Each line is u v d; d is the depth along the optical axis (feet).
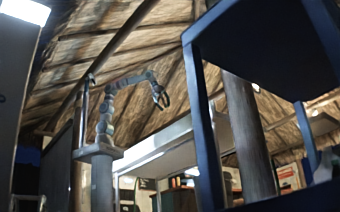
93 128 21.244
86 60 13.170
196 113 2.719
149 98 21.970
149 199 21.220
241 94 5.085
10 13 3.334
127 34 11.004
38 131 18.171
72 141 12.343
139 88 21.062
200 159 2.515
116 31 11.955
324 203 1.495
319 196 1.535
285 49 3.311
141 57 18.603
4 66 3.005
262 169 4.389
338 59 1.660
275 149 29.427
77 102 13.210
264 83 4.016
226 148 7.608
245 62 3.513
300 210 1.610
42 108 16.780
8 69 3.027
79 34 10.481
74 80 14.987
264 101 26.194
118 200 8.403
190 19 16.539
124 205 17.209
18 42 3.256
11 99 2.915
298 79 3.980
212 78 23.564
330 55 1.716
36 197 10.087
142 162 7.744
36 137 19.398
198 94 2.771
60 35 9.933
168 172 9.385
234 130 4.951
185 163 8.564
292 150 28.338
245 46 3.221
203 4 14.350
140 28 13.101
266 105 26.395
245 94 5.085
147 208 20.733
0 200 2.394
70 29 10.097
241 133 4.779
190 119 6.336
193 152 7.654
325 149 3.760
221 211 2.132
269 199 1.812
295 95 4.434
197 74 2.904
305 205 1.593
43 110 17.423
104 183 6.383
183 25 15.823
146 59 19.628
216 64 3.510
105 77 18.280
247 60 3.476
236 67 3.600
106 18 10.970
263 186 4.250
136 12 10.156
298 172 25.520
